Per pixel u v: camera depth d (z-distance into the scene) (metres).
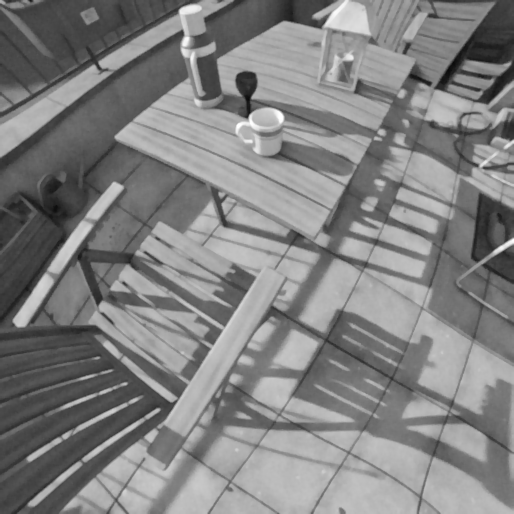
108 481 0.917
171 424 0.453
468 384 1.010
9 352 0.419
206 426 1.019
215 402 0.737
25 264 1.199
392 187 1.446
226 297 0.797
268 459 0.955
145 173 1.551
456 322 1.131
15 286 1.194
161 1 1.228
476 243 1.275
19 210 1.136
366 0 0.529
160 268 0.840
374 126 0.673
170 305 0.793
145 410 0.541
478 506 0.850
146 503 0.885
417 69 1.849
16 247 1.107
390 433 0.962
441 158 1.549
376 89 0.757
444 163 1.530
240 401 1.060
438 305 1.172
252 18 1.982
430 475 0.883
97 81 1.259
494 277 1.206
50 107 1.189
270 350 1.141
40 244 1.243
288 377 1.093
